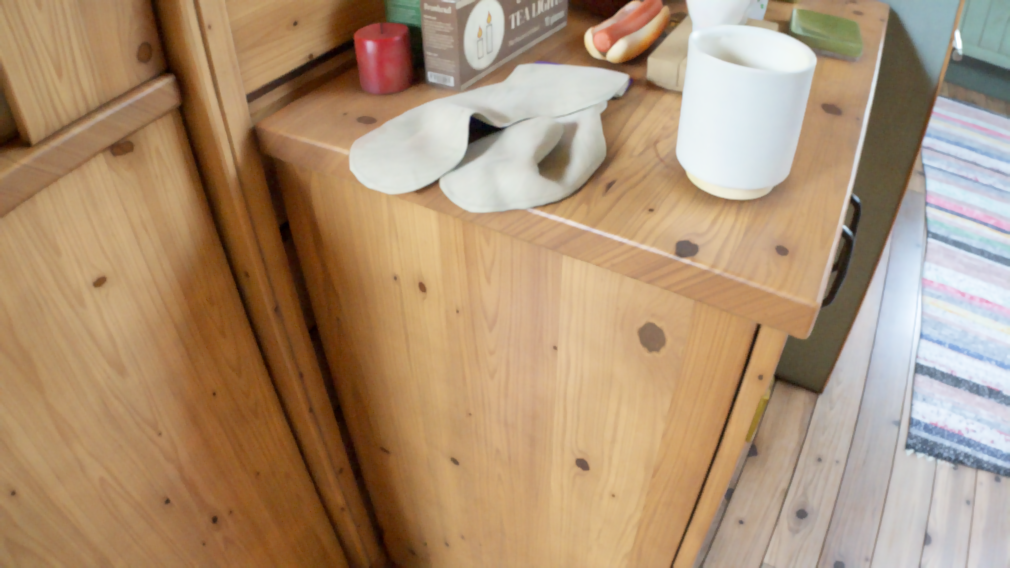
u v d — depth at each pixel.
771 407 1.288
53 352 0.470
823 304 0.707
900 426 1.228
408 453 0.766
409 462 0.780
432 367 0.625
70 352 0.485
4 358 0.430
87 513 0.539
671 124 0.512
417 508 0.855
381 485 0.874
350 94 0.568
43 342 0.459
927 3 0.797
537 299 0.493
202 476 0.671
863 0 0.809
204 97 0.490
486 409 0.618
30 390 0.458
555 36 0.662
